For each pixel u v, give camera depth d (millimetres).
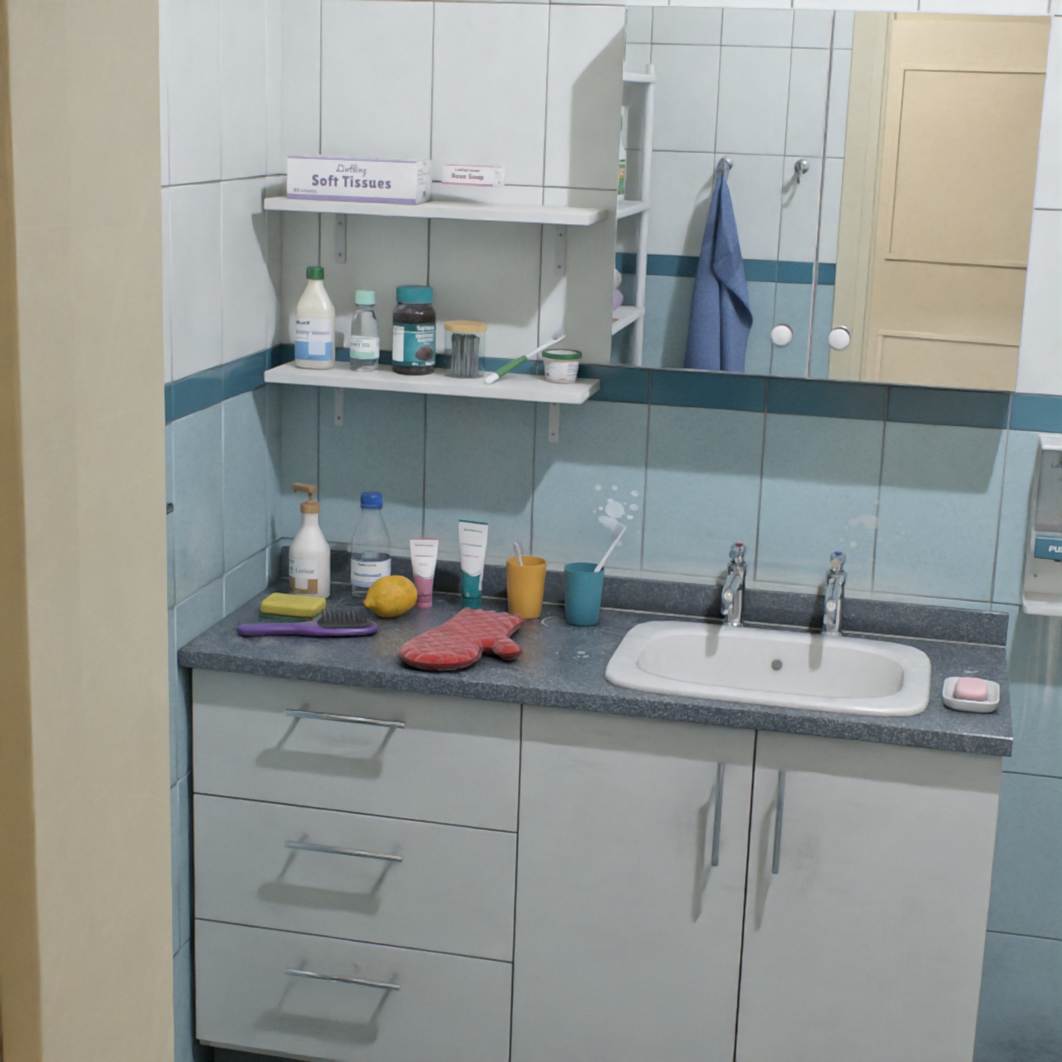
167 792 570
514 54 3074
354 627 3025
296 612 3097
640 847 2858
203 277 2915
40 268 437
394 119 3146
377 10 3110
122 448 517
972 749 2670
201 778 3011
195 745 3000
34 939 466
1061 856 3169
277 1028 3086
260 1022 3091
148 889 562
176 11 2730
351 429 3292
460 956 2976
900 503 3094
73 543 466
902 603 3124
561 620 3166
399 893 2975
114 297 504
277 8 3128
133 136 507
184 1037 3114
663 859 2854
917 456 3070
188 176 2824
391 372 3161
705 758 2800
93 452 499
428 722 2894
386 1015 3032
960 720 2722
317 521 3221
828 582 3087
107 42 487
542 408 3201
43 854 464
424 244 3184
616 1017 2934
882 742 2699
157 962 574
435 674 2852
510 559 3188
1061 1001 3228
